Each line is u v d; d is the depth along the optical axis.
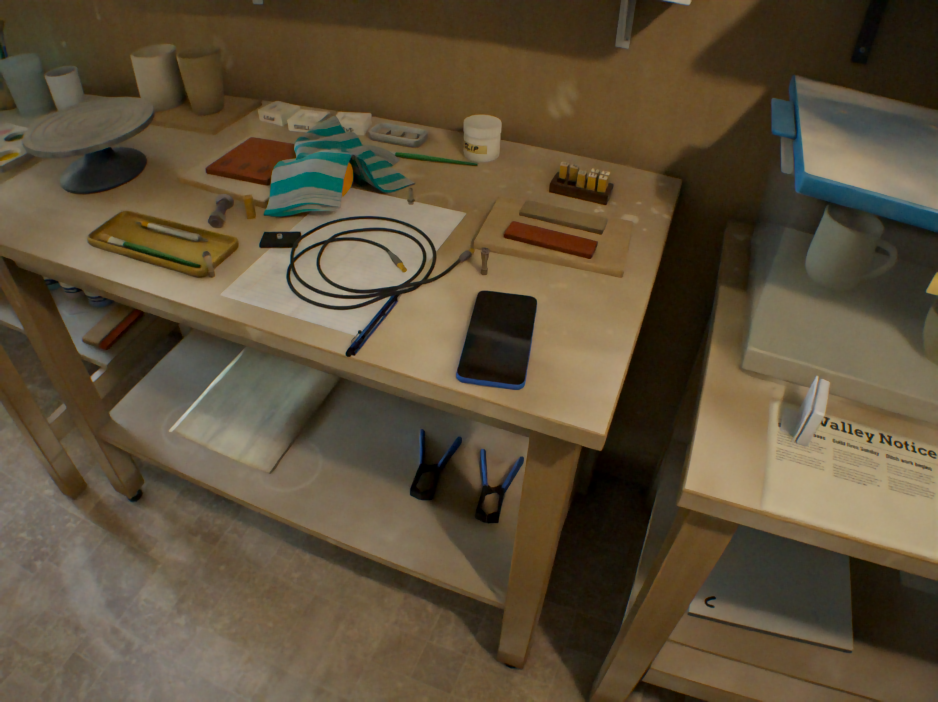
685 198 1.067
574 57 0.984
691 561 0.754
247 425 1.313
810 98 0.757
